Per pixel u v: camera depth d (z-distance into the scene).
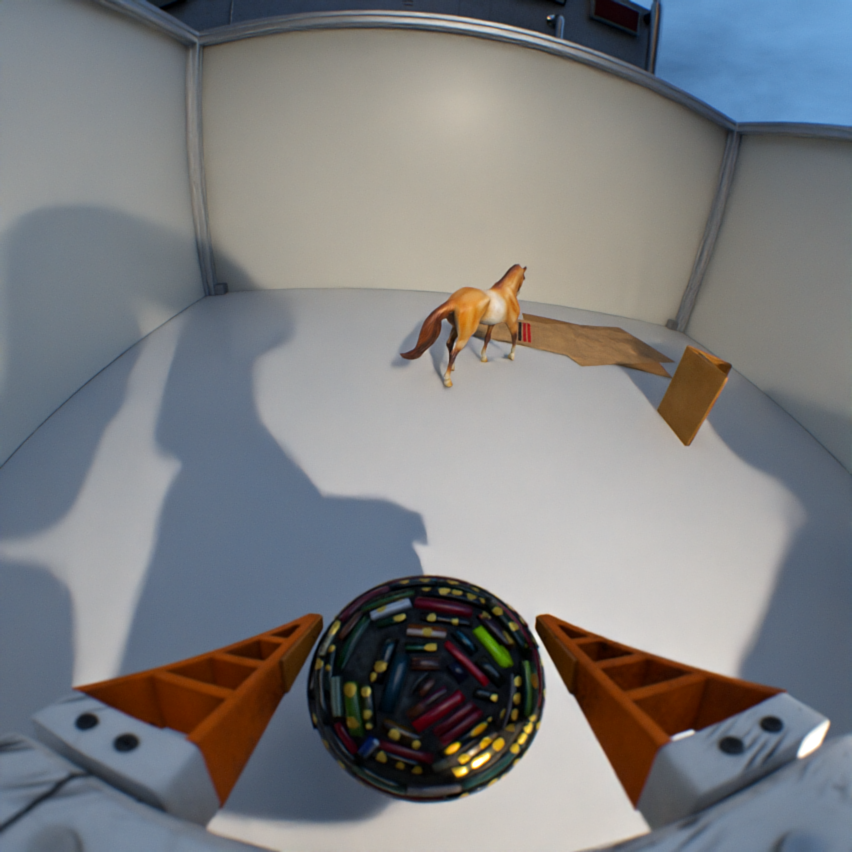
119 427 0.333
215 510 0.263
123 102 0.303
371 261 0.791
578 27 0.667
